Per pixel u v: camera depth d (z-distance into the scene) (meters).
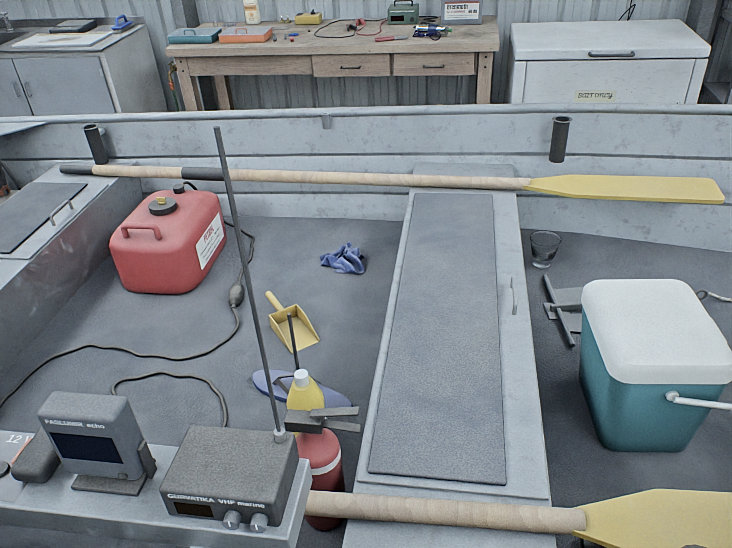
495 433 1.055
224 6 3.773
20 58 3.479
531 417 1.090
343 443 1.318
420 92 3.898
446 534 0.923
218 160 2.136
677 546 0.861
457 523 0.914
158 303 1.779
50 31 3.682
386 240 1.990
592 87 3.073
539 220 1.989
